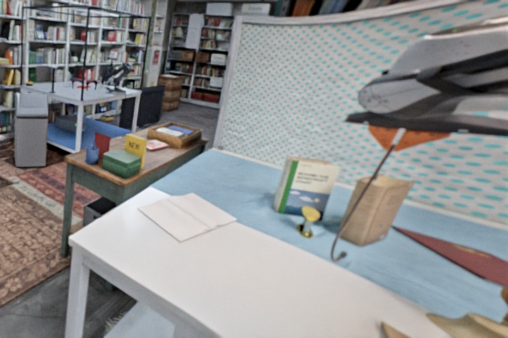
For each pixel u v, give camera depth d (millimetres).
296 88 1524
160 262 856
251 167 1581
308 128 1515
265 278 812
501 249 1174
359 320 765
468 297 934
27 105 3373
